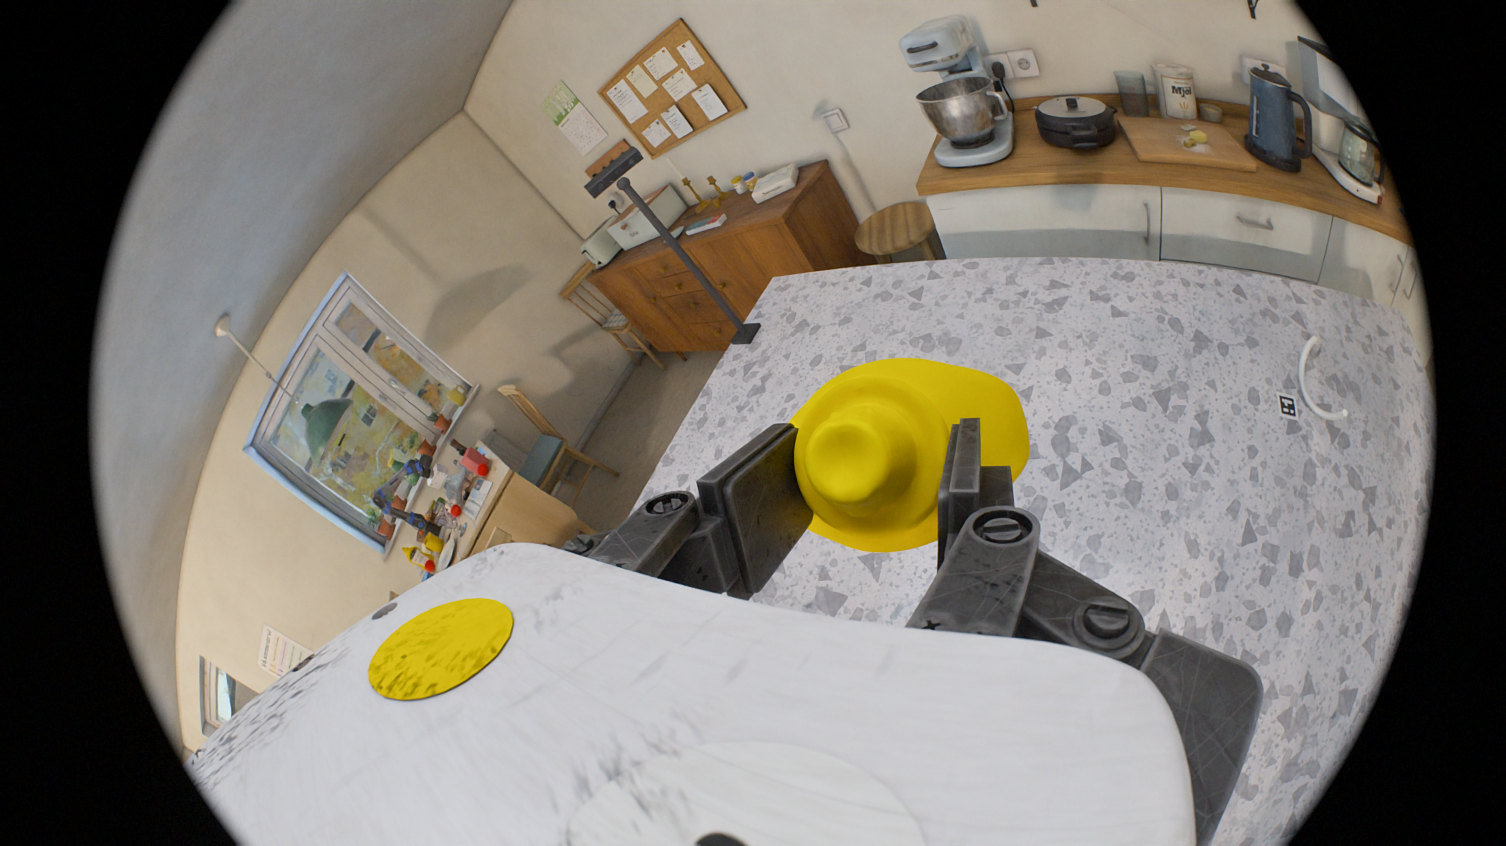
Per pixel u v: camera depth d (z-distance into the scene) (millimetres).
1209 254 532
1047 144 730
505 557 56
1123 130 587
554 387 2738
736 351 988
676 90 1379
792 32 1005
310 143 643
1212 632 220
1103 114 558
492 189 2147
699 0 971
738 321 966
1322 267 253
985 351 616
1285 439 232
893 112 1142
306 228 1045
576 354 2836
